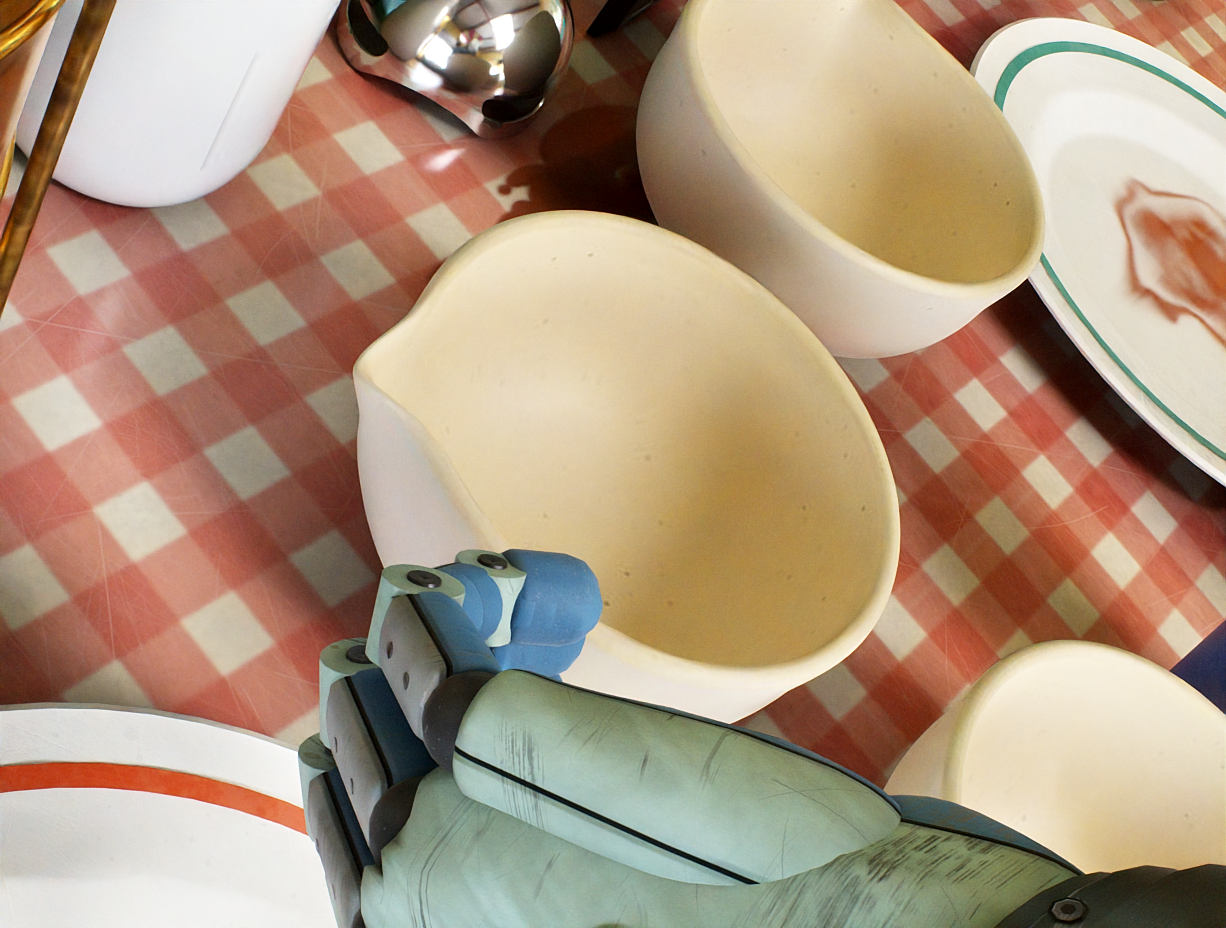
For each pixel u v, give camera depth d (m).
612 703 0.210
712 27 0.505
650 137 0.474
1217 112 0.701
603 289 0.422
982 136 0.523
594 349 0.431
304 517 0.400
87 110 0.389
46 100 0.392
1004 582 0.504
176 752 0.332
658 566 0.426
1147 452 0.575
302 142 0.465
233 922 0.327
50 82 0.388
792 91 0.537
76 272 0.406
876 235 0.535
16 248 0.275
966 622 0.487
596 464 0.433
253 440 0.405
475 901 0.208
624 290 0.423
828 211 0.536
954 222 0.527
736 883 0.196
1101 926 0.168
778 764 0.201
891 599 0.478
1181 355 0.610
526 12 0.482
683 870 0.199
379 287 0.450
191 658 0.367
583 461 0.432
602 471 0.433
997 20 0.687
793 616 0.406
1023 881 0.187
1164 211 0.660
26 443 0.375
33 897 0.309
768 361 0.426
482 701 0.211
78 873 0.314
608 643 0.341
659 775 0.201
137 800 0.325
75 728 0.324
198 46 0.375
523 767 0.207
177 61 0.378
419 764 0.228
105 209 0.420
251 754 0.340
